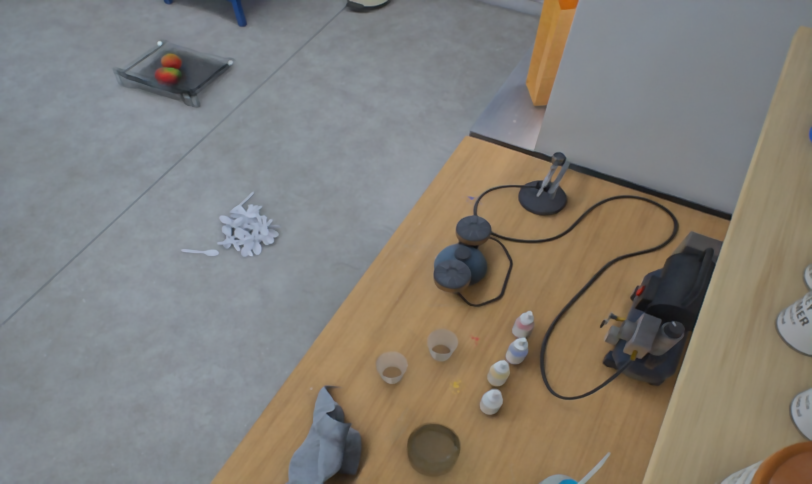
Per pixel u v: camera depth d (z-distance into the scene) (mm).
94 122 2847
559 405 1129
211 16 3331
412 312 1248
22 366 2124
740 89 1120
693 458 554
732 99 1145
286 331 2193
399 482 1051
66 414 2021
